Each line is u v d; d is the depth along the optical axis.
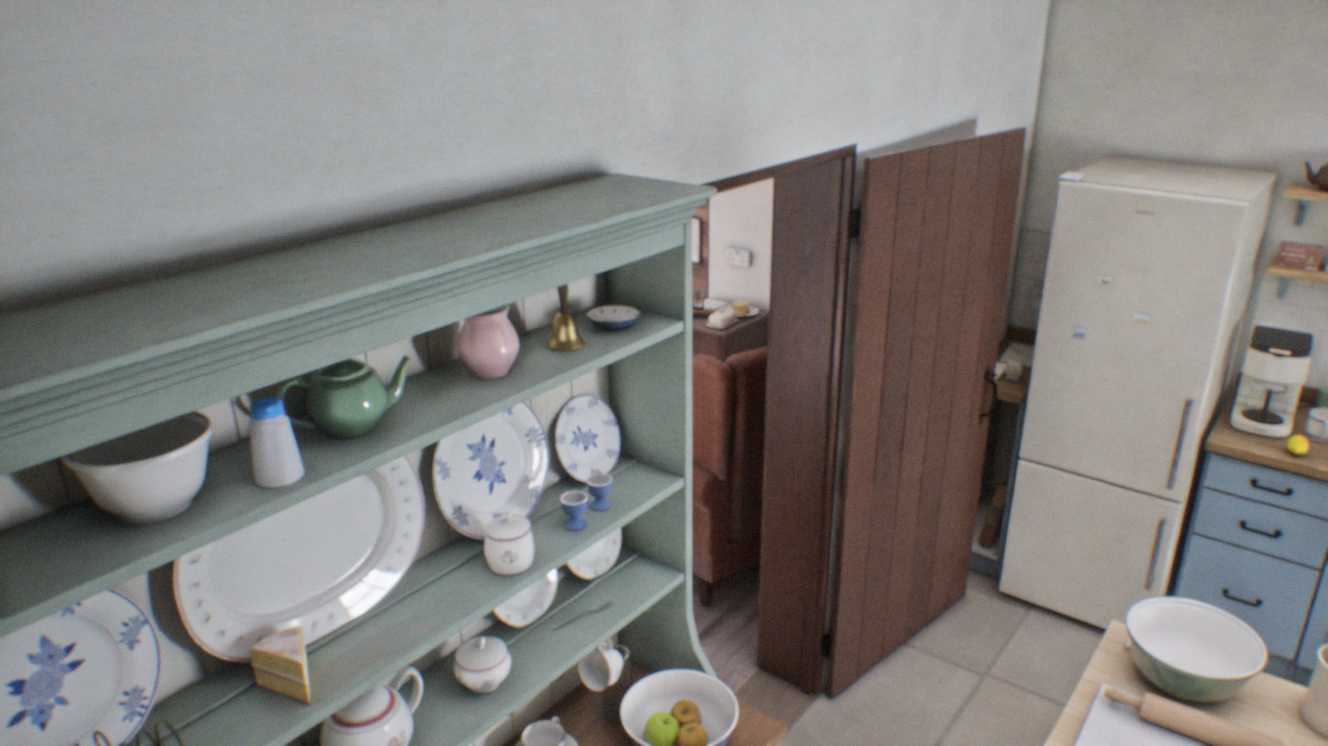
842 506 3.153
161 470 1.116
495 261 1.389
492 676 1.690
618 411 2.043
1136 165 3.627
